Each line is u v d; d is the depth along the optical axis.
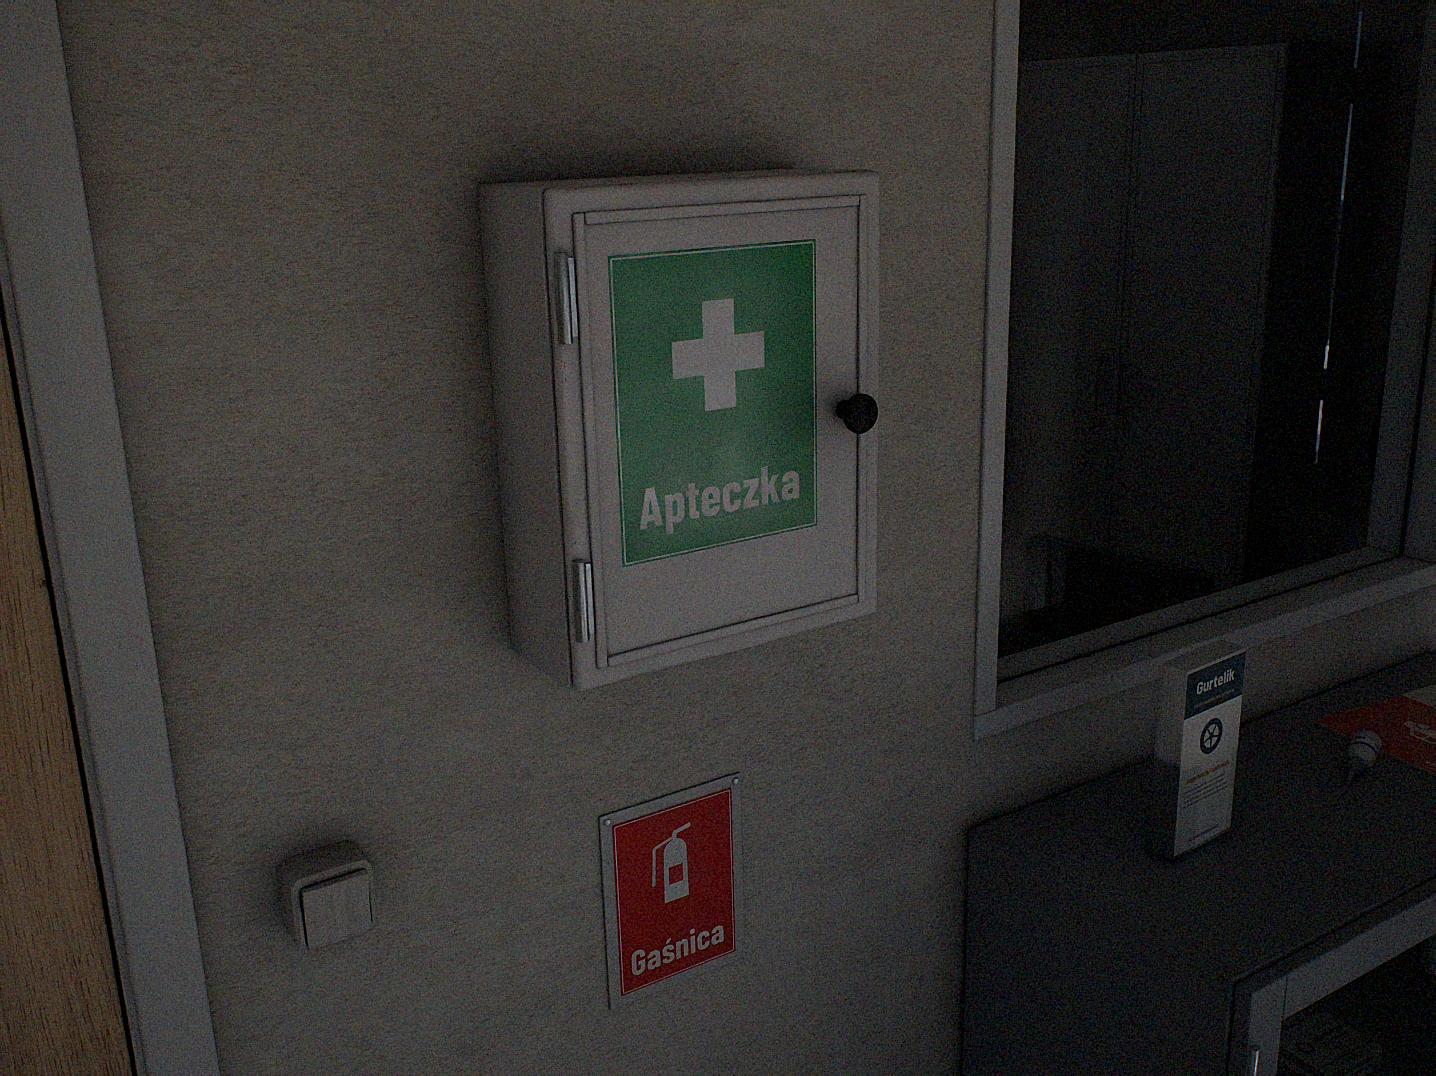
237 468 1.001
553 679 1.188
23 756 0.967
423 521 1.089
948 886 1.529
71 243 0.896
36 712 0.965
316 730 1.080
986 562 1.438
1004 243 1.350
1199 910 1.346
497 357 1.073
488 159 1.050
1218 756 1.440
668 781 1.281
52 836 0.991
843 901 1.444
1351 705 1.796
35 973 1.006
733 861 1.344
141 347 0.946
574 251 0.972
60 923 1.008
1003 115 1.312
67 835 0.996
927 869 1.504
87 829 1.003
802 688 1.345
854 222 1.101
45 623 0.955
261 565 1.026
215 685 1.028
